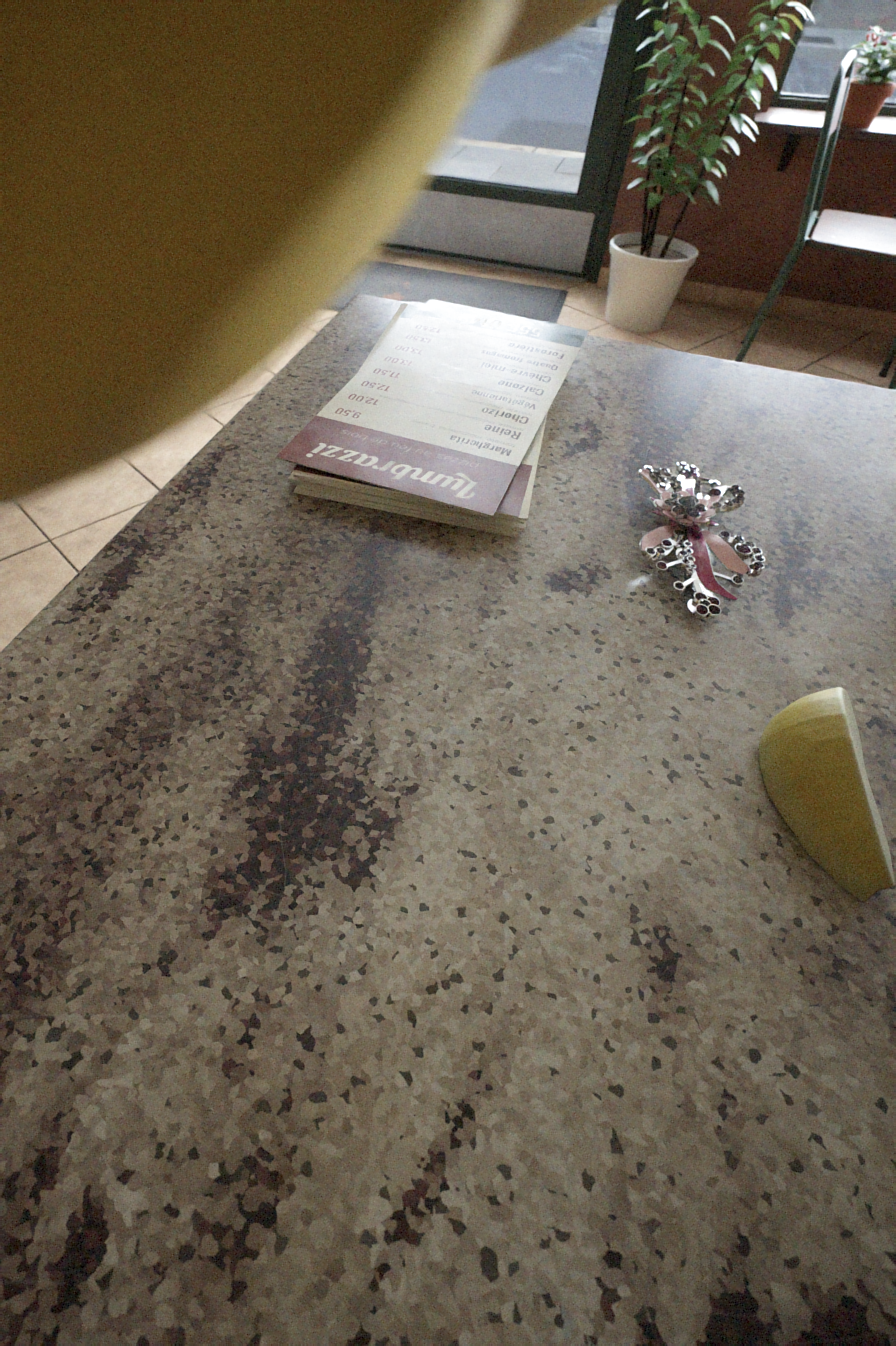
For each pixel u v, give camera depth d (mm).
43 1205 164
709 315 2970
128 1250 160
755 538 346
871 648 297
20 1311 153
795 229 2802
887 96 2410
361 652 287
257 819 234
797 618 308
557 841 232
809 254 2832
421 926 212
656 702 273
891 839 236
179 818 234
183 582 312
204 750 252
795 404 441
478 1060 188
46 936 206
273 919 212
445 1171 171
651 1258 162
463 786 245
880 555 340
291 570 319
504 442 373
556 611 306
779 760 244
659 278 2673
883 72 2376
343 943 208
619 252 2688
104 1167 170
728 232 2880
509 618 302
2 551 1802
